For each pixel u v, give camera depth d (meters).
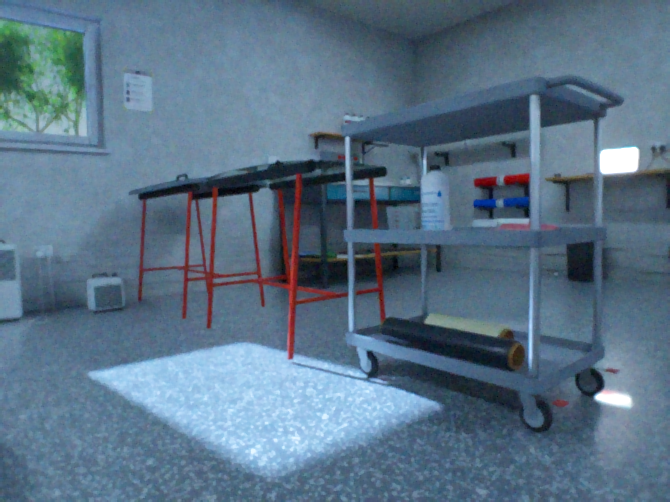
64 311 3.067
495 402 1.396
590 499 0.888
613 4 3.815
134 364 1.865
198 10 3.784
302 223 4.535
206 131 3.872
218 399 1.478
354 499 0.924
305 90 4.506
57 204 3.181
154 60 3.573
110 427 1.275
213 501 0.924
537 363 1.148
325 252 3.845
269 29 4.224
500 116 1.349
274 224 4.331
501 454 1.083
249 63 4.106
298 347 2.081
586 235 1.289
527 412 1.191
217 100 3.925
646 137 3.703
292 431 1.240
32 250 3.092
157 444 1.174
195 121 3.807
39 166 3.101
